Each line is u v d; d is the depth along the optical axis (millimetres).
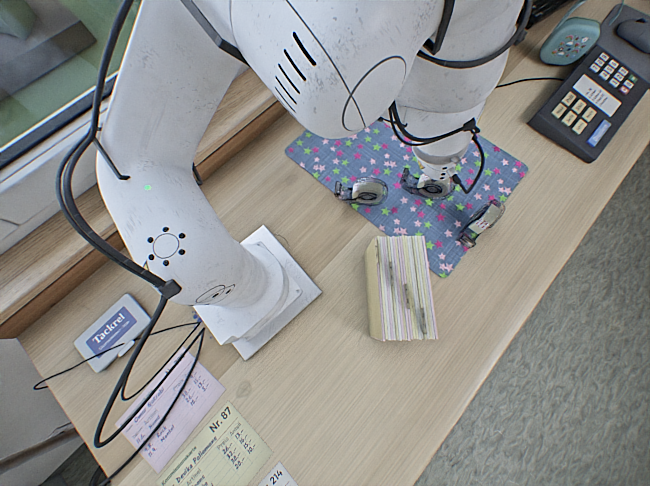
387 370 444
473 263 497
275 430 420
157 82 200
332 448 412
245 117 515
